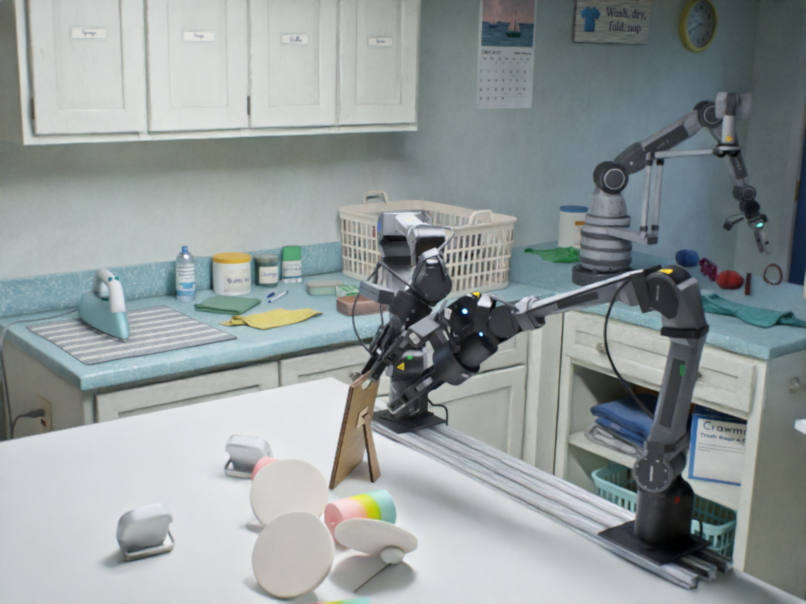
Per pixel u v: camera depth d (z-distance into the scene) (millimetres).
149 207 3001
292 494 1724
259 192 3220
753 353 2697
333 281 3142
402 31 3048
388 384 2892
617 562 1630
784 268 4715
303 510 1711
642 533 1638
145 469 1945
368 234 3457
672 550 1617
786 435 2838
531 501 1808
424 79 3538
